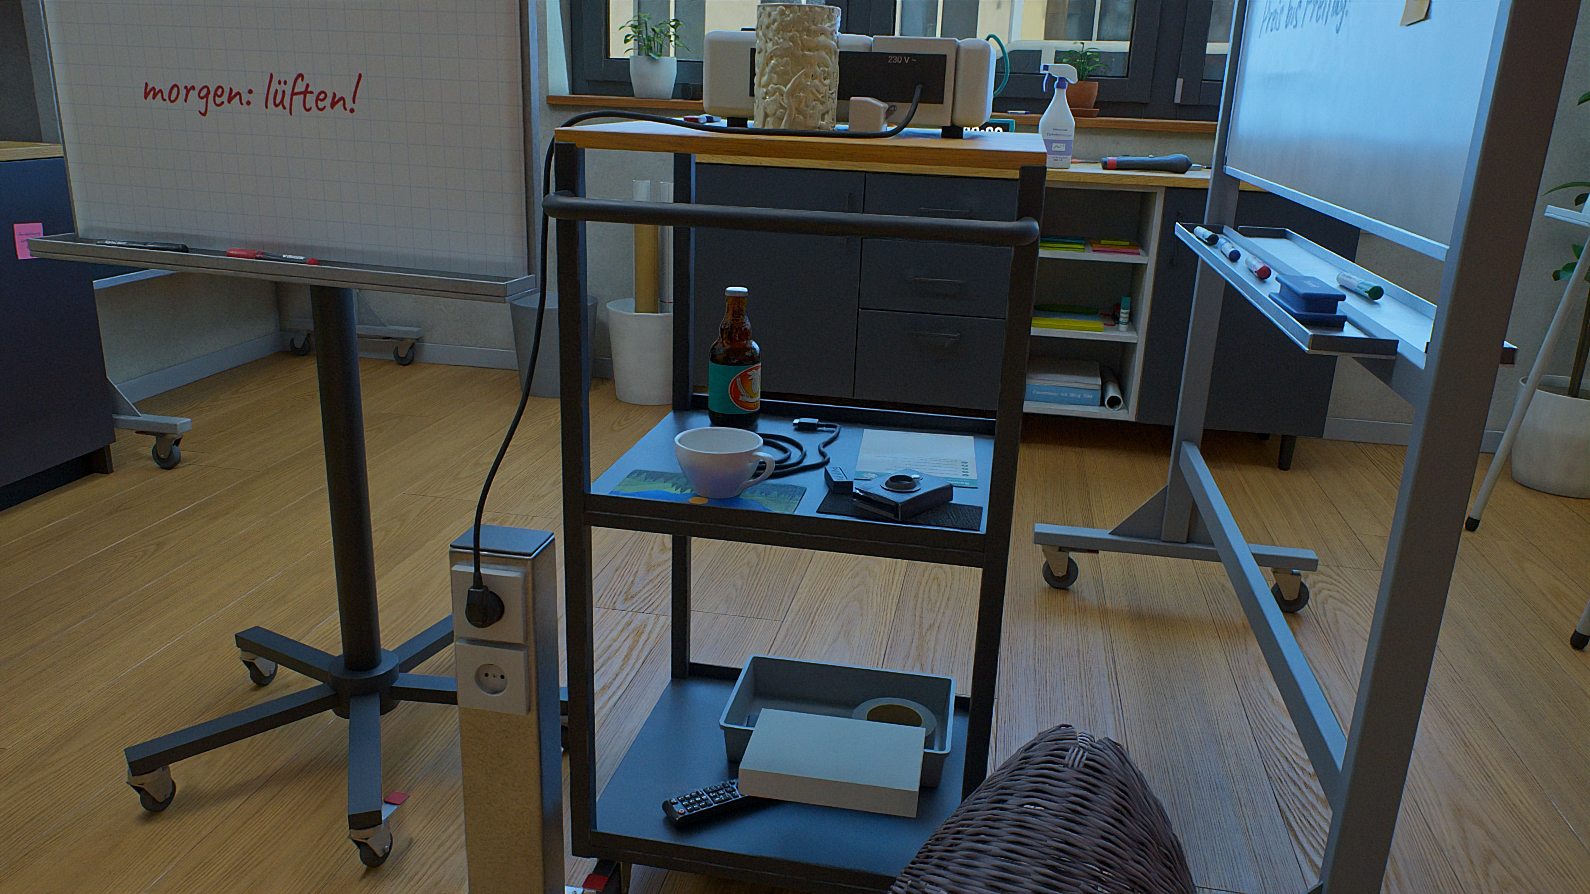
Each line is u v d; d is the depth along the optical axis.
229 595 2.270
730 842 1.401
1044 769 0.954
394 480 2.932
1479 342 0.982
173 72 1.456
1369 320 1.274
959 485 1.379
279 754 1.757
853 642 2.177
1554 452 3.117
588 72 3.879
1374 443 3.575
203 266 1.440
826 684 1.718
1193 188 3.066
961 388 3.319
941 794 1.512
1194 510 2.350
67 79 1.506
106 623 2.140
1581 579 2.600
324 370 1.576
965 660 2.126
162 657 2.027
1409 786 1.787
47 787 1.657
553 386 3.703
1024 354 1.118
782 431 1.567
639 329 3.587
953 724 1.679
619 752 1.796
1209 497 1.982
